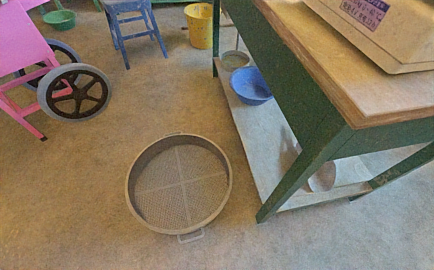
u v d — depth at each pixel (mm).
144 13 1597
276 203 636
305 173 453
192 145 1129
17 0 740
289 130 1011
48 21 1854
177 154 1088
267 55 537
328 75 284
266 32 522
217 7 1134
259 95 1157
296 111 437
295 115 443
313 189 820
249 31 640
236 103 1113
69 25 1852
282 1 444
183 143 1125
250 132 991
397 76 285
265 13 448
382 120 253
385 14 260
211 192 967
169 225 866
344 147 378
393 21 252
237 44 1401
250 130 999
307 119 401
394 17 250
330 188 819
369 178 864
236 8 734
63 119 1088
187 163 1057
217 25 1216
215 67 1462
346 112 262
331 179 829
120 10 1273
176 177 1006
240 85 1193
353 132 333
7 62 818
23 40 821
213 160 1075
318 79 307
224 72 1284
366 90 263
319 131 369
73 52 1267
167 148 1118
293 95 439
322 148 367
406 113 252
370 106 244
